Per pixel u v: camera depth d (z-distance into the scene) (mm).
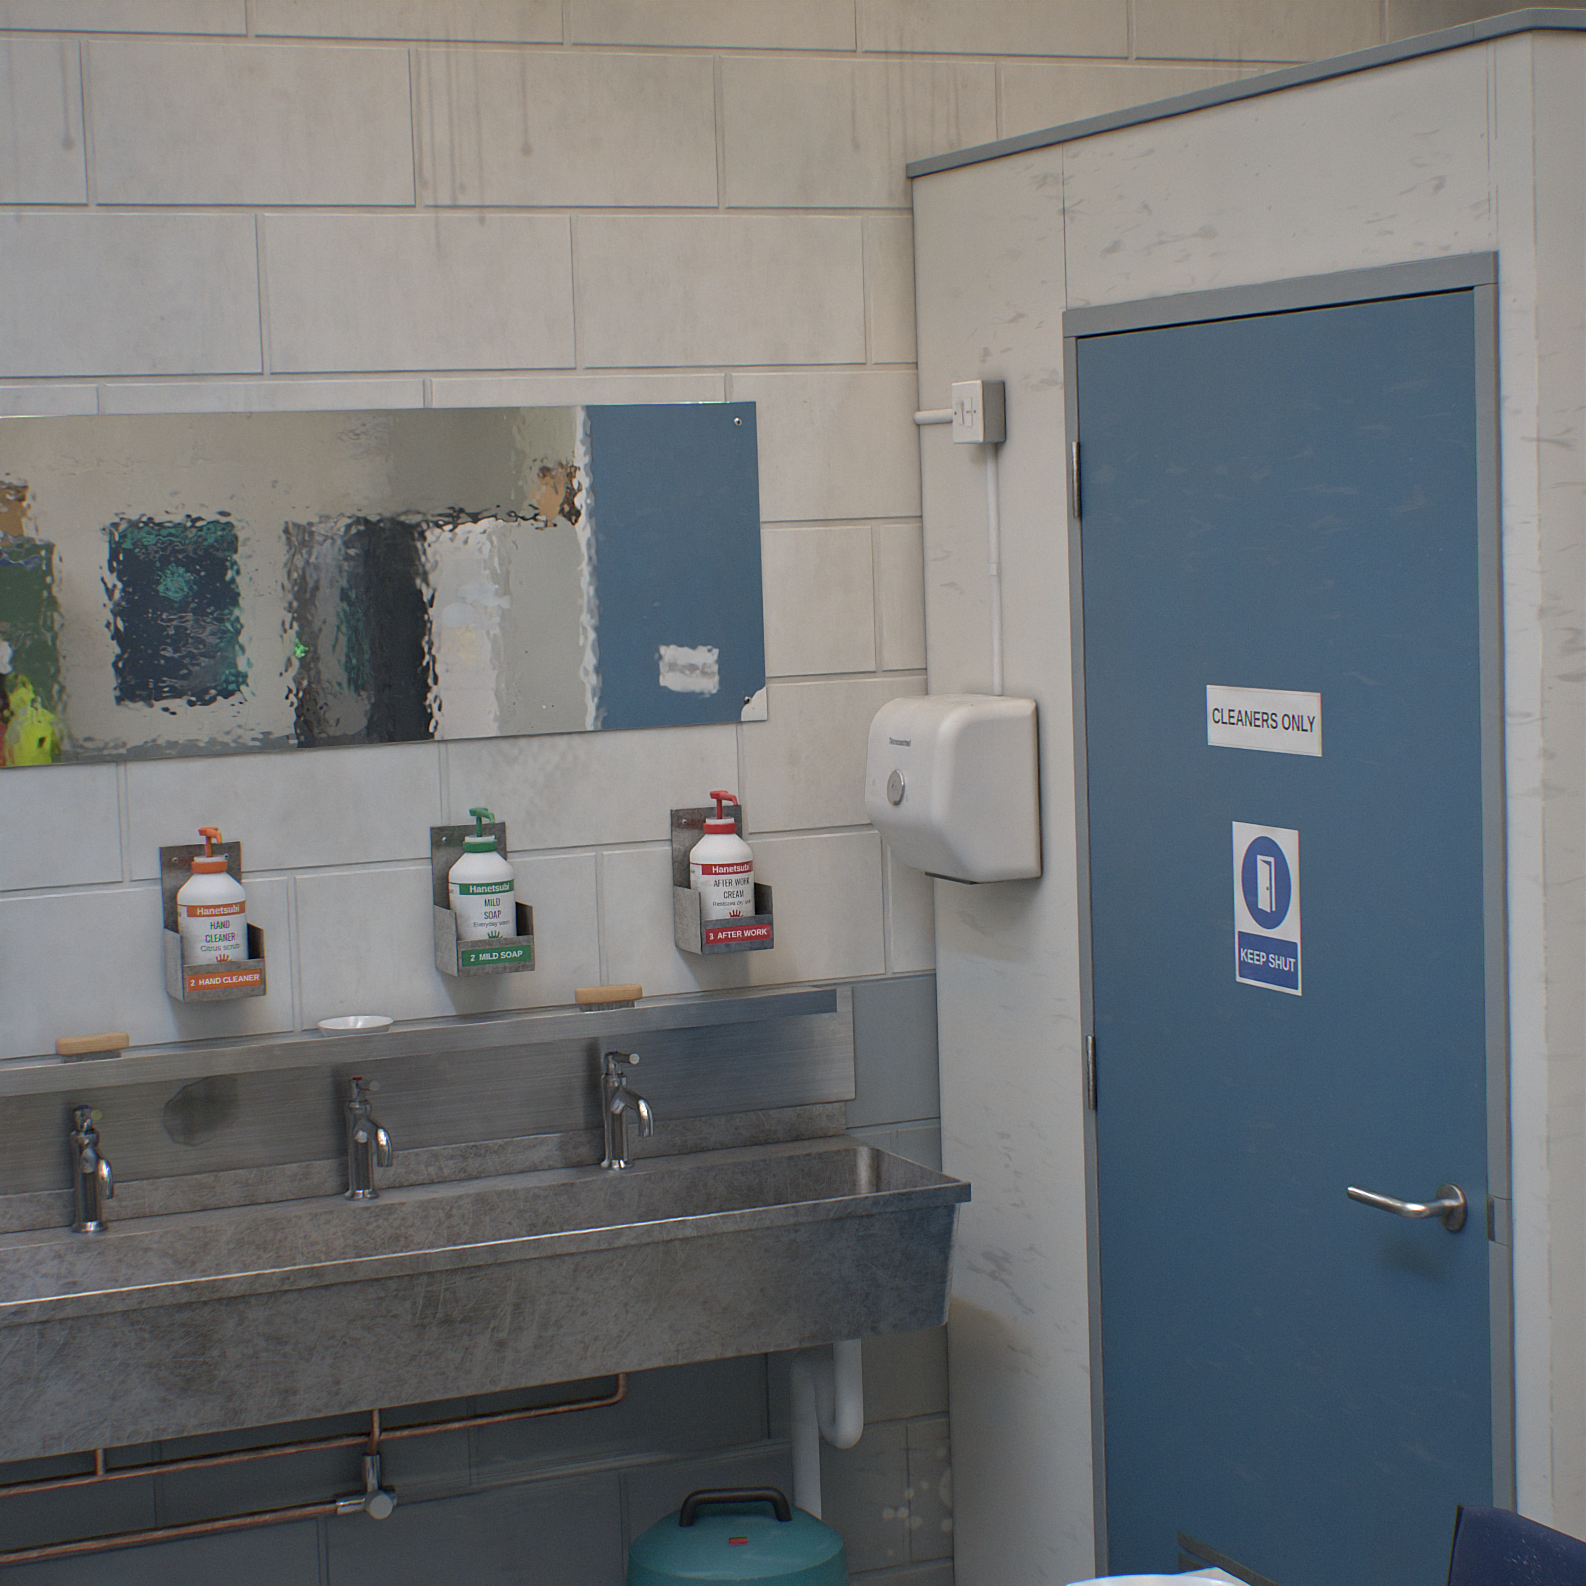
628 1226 4271
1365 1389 3880
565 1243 4237
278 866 4491
